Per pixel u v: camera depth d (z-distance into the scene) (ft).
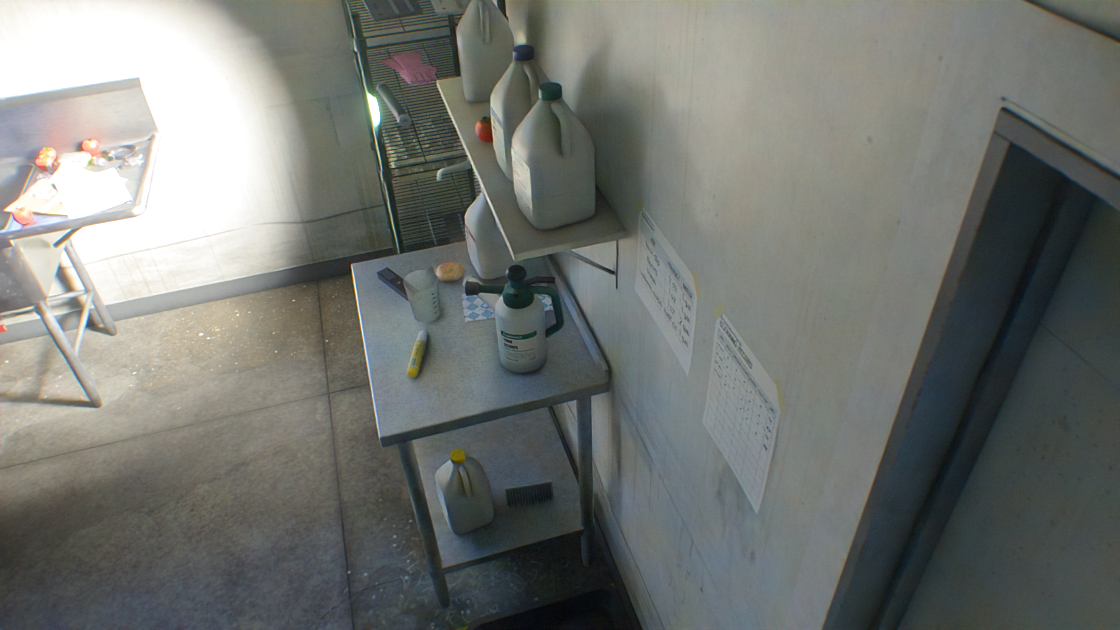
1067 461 2.547
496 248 7.666
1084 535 2.540
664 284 4.954
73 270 11.579
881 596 3.569
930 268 2.471
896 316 2.695
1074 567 2.610
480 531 8.175
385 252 12.961
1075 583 2.620
